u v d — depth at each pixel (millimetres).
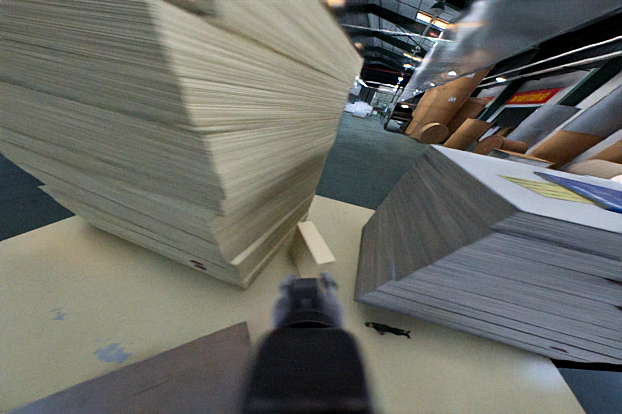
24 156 264
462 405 302
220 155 137
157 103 117
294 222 501
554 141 5031
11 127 218
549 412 313
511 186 203
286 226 442
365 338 363
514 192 184
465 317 330
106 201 276
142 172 185
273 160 209
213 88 117
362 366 72
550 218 143
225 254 252
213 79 114
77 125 159
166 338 310
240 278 331
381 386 305
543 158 5254
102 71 115
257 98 154
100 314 323
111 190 225
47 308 317
